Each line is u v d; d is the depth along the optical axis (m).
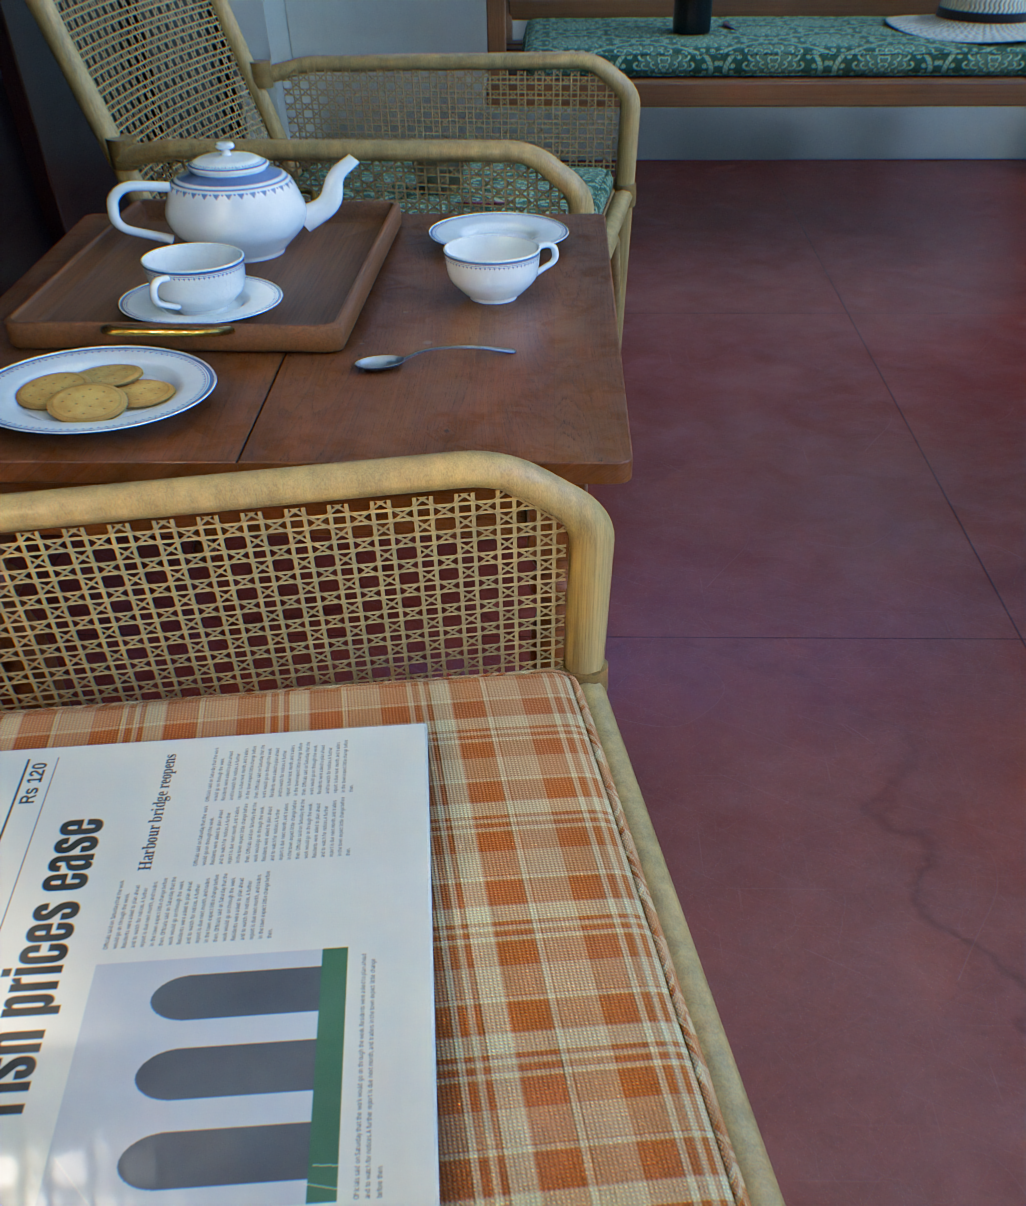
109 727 0.834
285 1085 0.593
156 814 0.750
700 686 1.501
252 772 0.778
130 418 0.961
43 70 1.969
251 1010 0.629
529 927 0.685
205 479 0.790
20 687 1.159
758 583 1.688
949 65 2.464
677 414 2.127
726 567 1.722
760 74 2.488
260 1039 0.615
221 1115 0.581
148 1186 0.554
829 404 2.156
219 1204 0.545
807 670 1.526
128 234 1.356
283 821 0.741
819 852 1.272
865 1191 0.970
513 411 0.998
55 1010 0.634
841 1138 1.007
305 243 1.335
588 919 0.692
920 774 1.368
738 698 1.481
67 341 1.098
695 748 1.407
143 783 0.773
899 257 2.792
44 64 1.973
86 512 0.781
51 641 1.586
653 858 0.804
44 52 1.972
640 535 1.795
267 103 2.005
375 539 0.838
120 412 0.977
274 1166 0.559
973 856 1.266
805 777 1.366
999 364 2.295
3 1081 0.601
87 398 0.984
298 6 3.212
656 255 2.813
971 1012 1.108
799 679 1.511
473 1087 0.602
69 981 0.649
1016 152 3.455
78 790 0.771
